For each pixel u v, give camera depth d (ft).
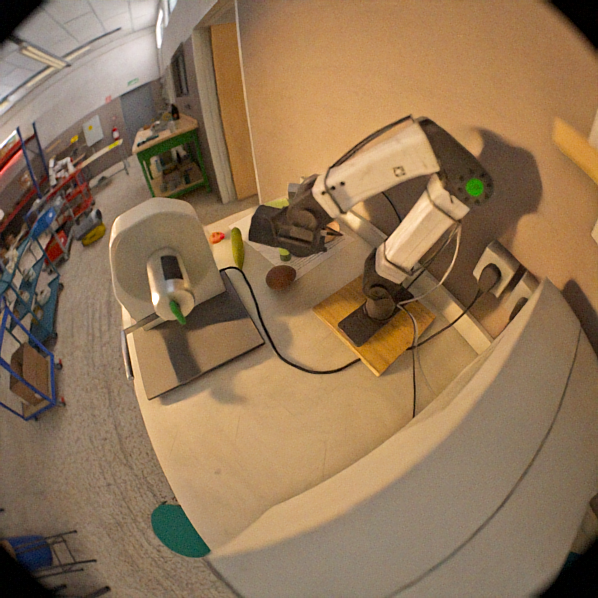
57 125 8.478
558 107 0.284
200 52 3.993
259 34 1.806
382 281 1.453
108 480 2.967
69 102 7.782
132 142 15.758
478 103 0.771
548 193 0.675
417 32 0.668
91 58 5.842
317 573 0.250
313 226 1.246
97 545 1.454
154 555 1.904
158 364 1.660
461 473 0.368
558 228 0.697
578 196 0.462
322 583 0.224
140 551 1.860
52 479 2.256
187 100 6.862
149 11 4.210
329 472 1.239
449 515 0.300
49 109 6.500
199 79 4.760
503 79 0.484
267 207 1.420
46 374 3.784
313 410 1.500
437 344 1.707
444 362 1.611
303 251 1.444
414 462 0.418
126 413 4.092
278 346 1.795
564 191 0.552
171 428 1.417
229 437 1.399
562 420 0.328
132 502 2.769
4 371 3.976
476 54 0.494
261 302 2.040
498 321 1.389
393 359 1.622
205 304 1.982
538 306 0.616
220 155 7.033
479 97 0.733
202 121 6.177
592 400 0.289
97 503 2.418
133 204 9.595
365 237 2.392
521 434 0.374
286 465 1.282
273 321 1.926
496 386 0.486
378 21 0.785
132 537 2.089
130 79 10.558
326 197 1.125
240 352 1.713
